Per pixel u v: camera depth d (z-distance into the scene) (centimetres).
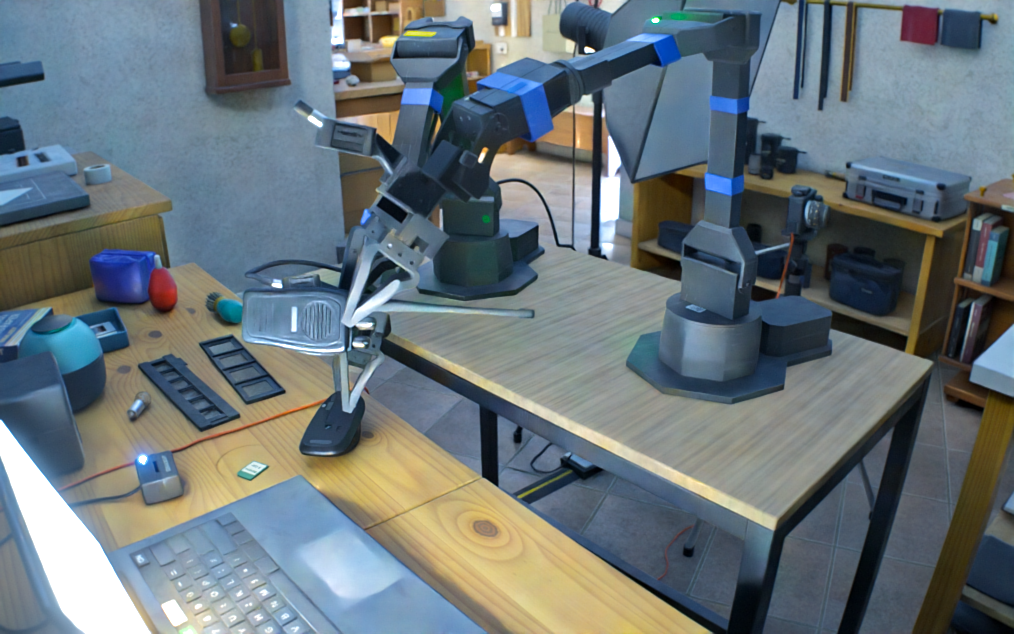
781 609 159.7
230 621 60.0
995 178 257.5
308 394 101.1
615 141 184.5
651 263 370.7
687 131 186.4
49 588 34.7
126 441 89.4
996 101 248.8
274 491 77.9
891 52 276.7
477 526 75.3
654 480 79.9
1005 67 242.2
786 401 89.7
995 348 120.0
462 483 82.2
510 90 67.0
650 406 89.5
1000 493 192.7
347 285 70.2
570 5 200.2
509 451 223.5
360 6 812.6
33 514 44.2
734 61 82.4
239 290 322.9
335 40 1060.9
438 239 61.6
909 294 296.4
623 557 179.0
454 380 102.0
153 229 148.4
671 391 91.7
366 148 62.8
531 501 200.4
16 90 239.9
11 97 239.5
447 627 60.3
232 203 309.0
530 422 92.6
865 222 307.8
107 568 59.7
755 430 83.8
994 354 117.8
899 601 158.3
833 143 309.7
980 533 125.5
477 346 105.6
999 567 139.7
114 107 265.5
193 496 79.3
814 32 300.9
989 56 245.8
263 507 75.3
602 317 114.5
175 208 293.7
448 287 124.5
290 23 300.0
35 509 46.1
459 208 125.2
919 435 223.9
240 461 85.9
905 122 281.0
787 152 311.3
